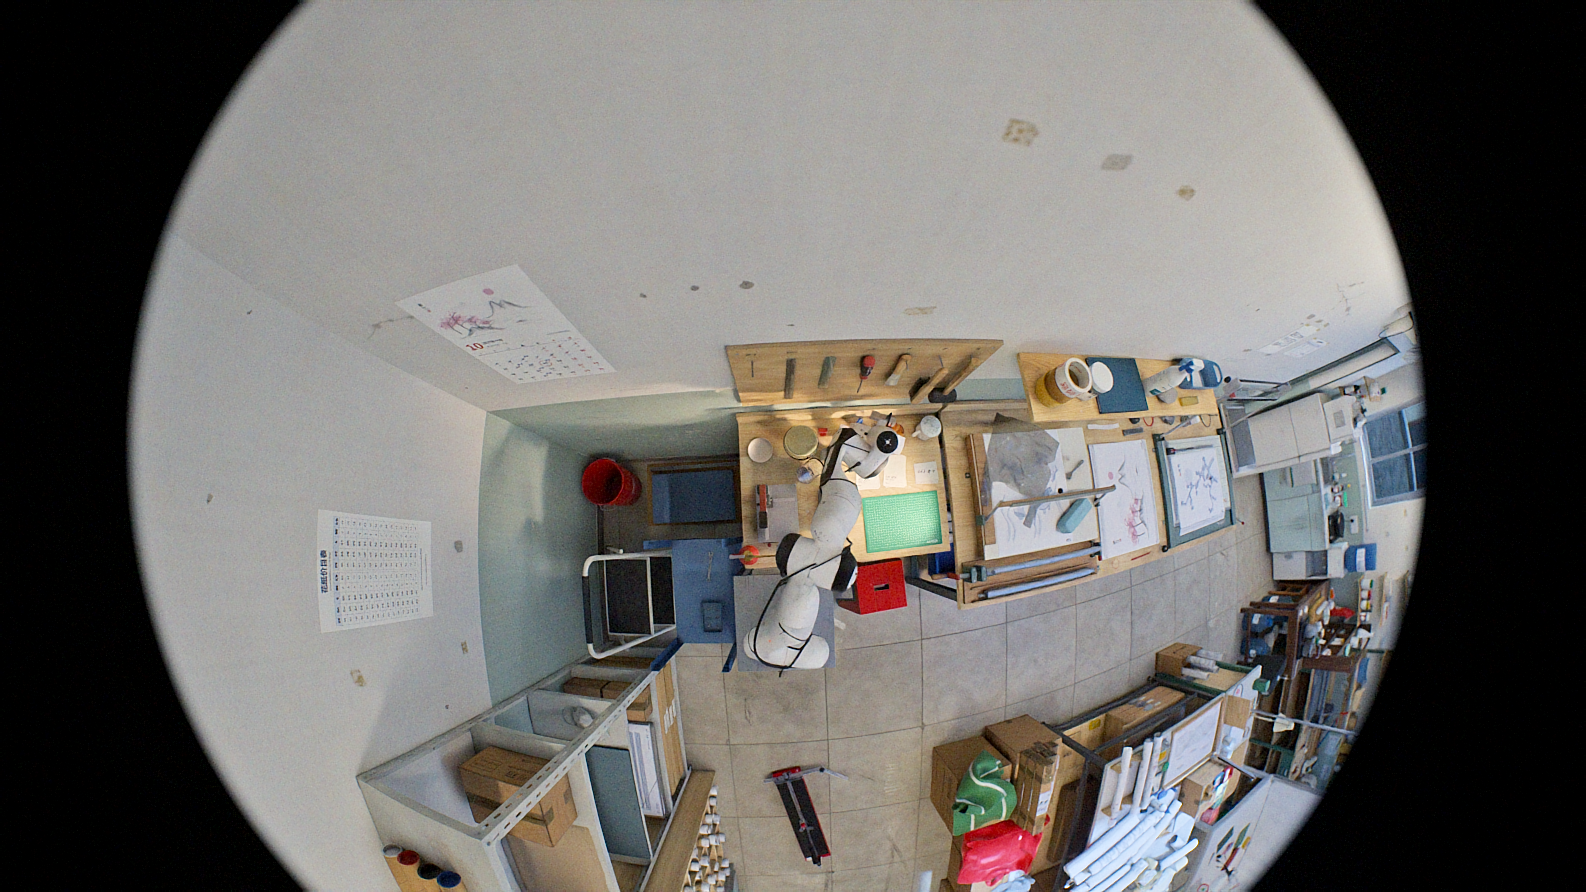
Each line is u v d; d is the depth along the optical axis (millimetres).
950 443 1580
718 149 423
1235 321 724
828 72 319
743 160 445
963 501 1527
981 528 1452
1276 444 1757
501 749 869
